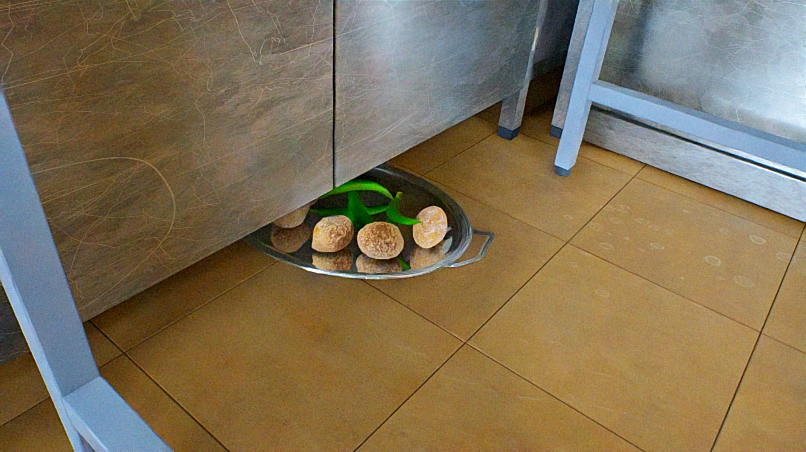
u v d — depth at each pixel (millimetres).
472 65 1078
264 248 983
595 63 1132
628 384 818
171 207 675
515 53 1193
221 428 717
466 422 749
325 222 971
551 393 797
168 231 685
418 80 961
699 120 1053
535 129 1470
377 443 715
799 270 1063
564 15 1355
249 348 824
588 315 928
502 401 780
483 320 902
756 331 924
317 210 1109
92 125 561
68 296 450
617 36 1232
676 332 910
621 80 1264
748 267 1060
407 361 825
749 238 1137
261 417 734
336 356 824
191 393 756
